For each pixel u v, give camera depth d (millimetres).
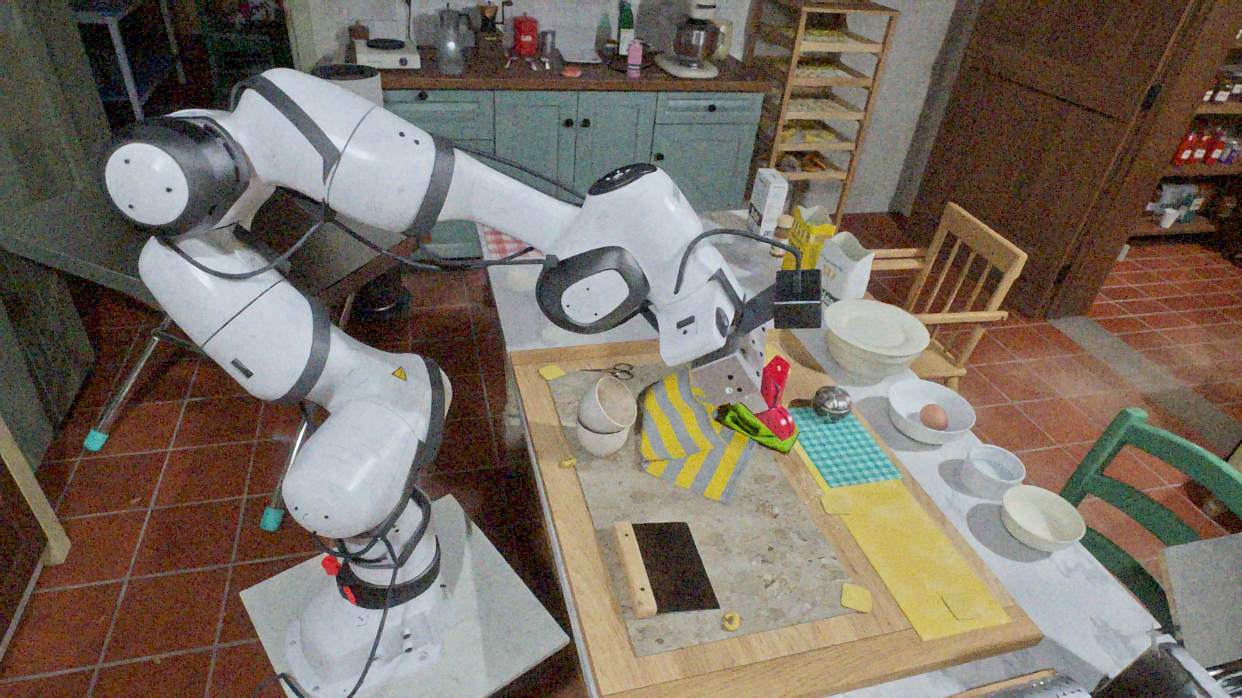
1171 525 1324
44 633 1757
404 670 934
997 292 1855
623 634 887
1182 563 799
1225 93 3726
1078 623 981
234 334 708
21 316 2094
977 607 960
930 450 1256
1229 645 796
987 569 1016
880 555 1021
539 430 1184
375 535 772
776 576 974
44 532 1839
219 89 4928
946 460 1238
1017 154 3373
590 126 3089
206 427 2395
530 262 705
